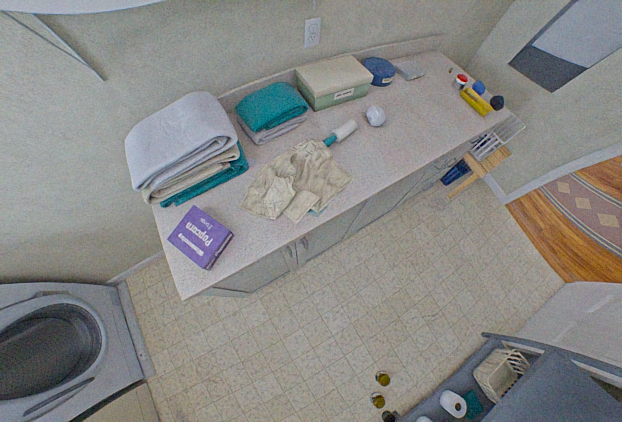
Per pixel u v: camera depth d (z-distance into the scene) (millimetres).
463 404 1002
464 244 1597
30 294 853
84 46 426
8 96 441
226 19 537
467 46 1224
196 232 597
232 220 665
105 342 1018
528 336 1241
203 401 1180
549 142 1213
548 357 873
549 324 1228
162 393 1179
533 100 1188
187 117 549
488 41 1240
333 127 804
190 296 583
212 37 563
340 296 1452
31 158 542
